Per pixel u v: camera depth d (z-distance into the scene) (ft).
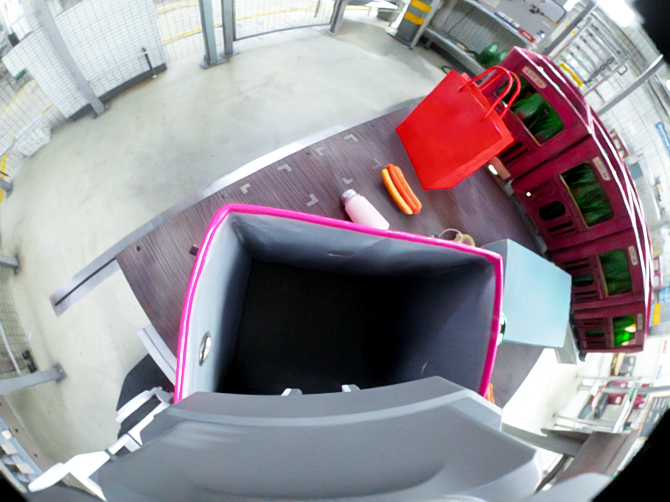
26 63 1.365
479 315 0.707
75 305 2.834
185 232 1.448
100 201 3.383
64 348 2.549
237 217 0.665
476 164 1.408
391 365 1.172
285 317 1.367
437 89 1.382
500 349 1.533
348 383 1.300
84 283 2.975
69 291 2.870
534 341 1.246
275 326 1.343
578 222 1.424
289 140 4.206
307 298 1.414
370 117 4.679
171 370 1.277
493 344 0.600
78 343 2.659
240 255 0.961
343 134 1.829
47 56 1.617
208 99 4.259
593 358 4.111
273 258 1.167
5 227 2.737
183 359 0.484
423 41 6.506
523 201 1.944
